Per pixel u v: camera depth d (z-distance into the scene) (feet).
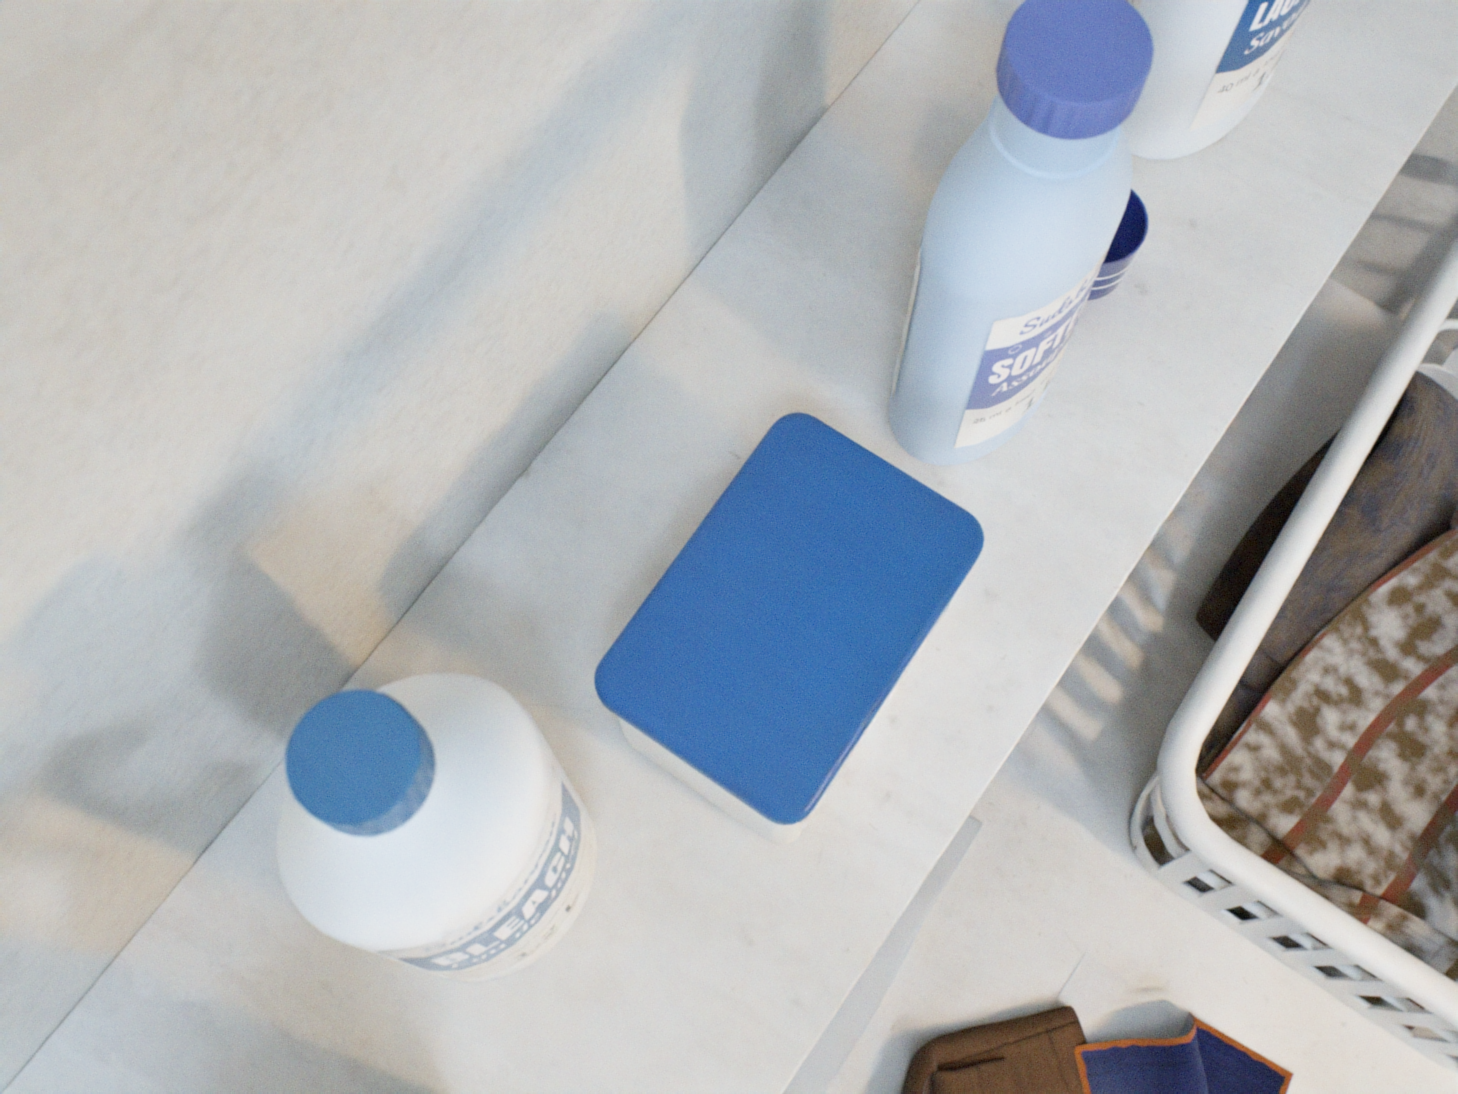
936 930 3.397
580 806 2.025
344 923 1.548
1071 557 2.362
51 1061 2.114
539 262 2.035
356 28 1.409
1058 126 1.674
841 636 1.981
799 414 2.103
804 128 2.634
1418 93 2.668
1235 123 2.613
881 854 2.199
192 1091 2.096
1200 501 3.765
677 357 2.501
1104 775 3.519
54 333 1.297
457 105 1.634
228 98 1.313
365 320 1.731
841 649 1.975
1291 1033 3.305
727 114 2.298
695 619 1.993
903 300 2.533
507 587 2.359
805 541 2.031
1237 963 3.361
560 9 1.702
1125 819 3.481
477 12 1.564
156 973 2.155
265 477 1.744
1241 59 2.375
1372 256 3.831
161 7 1.185
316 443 1.800
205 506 1.668
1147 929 3.390
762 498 2.055
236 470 1.680
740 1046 2.106
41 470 1.389
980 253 1.865
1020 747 3.546
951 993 3.347
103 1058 2.114
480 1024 2.122
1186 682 3.597
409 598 2.332
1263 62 2.442
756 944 2.156
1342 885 3.312
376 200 1.606
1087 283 2.016
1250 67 2.422
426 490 2.151
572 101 1.852
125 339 1.383
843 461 2.073
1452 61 2.692
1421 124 2.645
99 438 1.435
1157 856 3.357
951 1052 3.236
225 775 2.128
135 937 2.174
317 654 2.158
